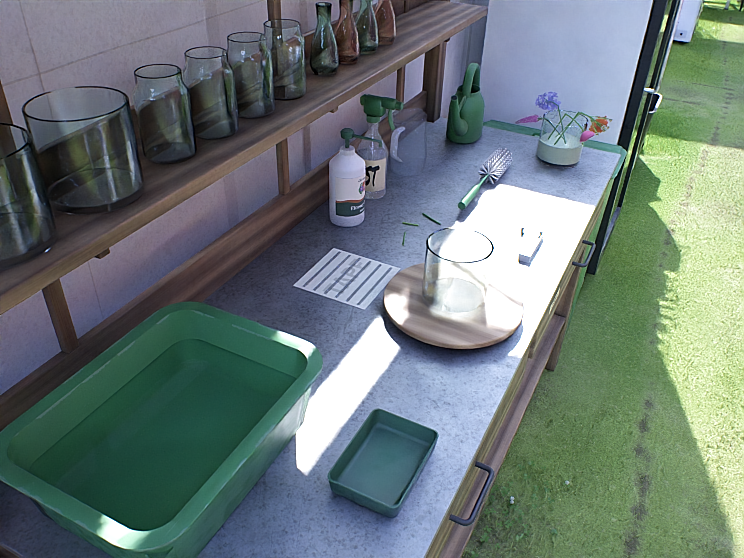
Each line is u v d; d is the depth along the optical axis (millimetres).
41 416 881
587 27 2259
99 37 1049
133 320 1155
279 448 993
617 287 2903
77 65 1026
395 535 902
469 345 1194
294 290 1365
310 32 1416
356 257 1473
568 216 1657
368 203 1685
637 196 3631
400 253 1493
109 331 1108
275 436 955
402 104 1560
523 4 2318
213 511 851
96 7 1030
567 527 1898
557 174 1856
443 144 2008
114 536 734
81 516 754
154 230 1296
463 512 1630
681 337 2627
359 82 1305
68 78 1017
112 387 985
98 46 1052
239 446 845
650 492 2006
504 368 1186
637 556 1822
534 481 2029
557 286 1411
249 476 922
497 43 2430
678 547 1853
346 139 1494
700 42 6363
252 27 1387
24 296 727
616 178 2478
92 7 1023
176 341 1090
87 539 864
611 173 1872
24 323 1073
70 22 995
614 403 2315
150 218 874
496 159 1792
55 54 984
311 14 1574
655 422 2245
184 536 797
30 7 927
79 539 883
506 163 1815
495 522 1900
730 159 4082
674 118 4641
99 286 1201
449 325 1236
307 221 1601
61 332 1014
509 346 1236
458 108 1835
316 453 1015
